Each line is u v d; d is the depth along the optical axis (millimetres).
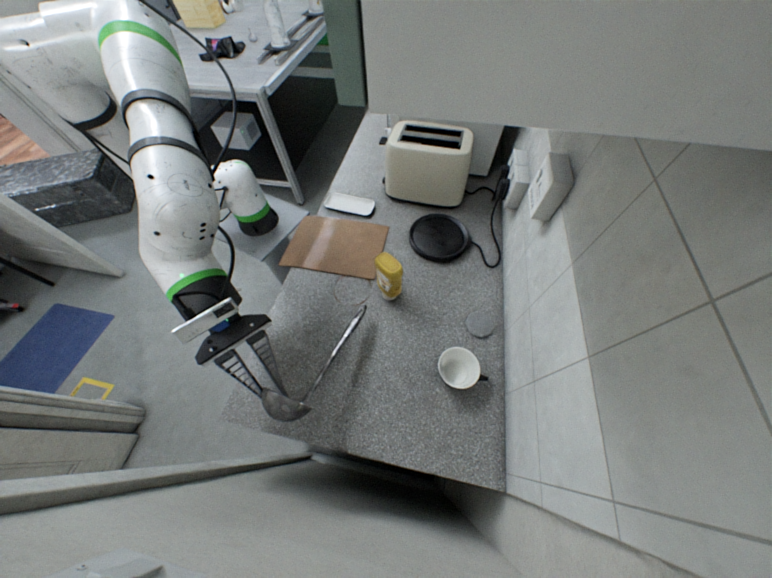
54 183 1889
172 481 433
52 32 444
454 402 575
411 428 551
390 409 570
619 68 118
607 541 265
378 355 631
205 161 445
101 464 1193
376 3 116
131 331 1664
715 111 123
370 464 1281
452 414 563
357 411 569
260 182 2089
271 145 2274
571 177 441
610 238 327
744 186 191
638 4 101
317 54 3868
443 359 592
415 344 643
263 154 2209
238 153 2224
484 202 893
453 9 113
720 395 185
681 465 202
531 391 464
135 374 1525
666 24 104
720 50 107
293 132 2372
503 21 113
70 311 1742
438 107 147
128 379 1511
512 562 441
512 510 473
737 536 162
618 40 111
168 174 378
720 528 171
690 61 111
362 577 290
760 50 104
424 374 606
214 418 1398
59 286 1851
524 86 131
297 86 2839
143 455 1317
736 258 189
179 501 374
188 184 387
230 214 1093
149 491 382
